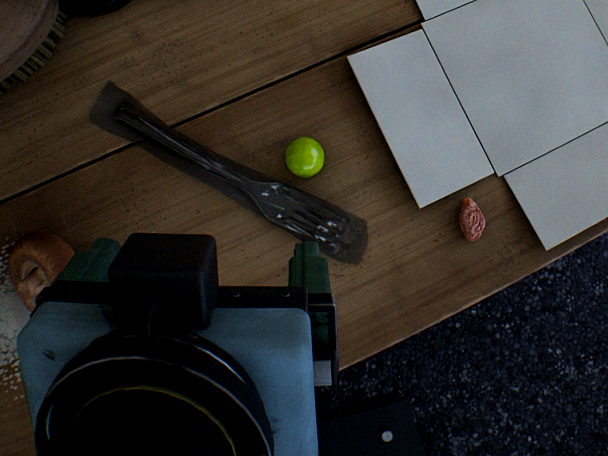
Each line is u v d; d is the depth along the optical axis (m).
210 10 0.516
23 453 0.387
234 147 0.490
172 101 0.490
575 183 0.529
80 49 0.484
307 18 0.531
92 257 0.279
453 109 0.531
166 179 0.472
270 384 0.206
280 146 0.498
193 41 0.506
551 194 0.523
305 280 0.282
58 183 0.452
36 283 0.394
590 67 0.565
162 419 0.160
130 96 0.483
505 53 0.554
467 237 0.497
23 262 0.400
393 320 0.478
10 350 0.408
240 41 0.514
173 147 0.472
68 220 0.447
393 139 0.506
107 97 0.479
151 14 0.505
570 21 0.574
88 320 0.203
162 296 0.204
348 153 0.507
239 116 0.498
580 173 0.533
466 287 0.496
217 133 0.490
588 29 0.575
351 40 0.533
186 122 0.489
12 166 0.447
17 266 0.399
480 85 0.541
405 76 0.527
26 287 0.388
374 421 1.091
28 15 0.423
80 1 0.479
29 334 0.188
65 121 0.466
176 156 0.472
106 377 0.171
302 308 0.237
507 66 0.551
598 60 0.569
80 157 0.462
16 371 0.405
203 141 0.486
